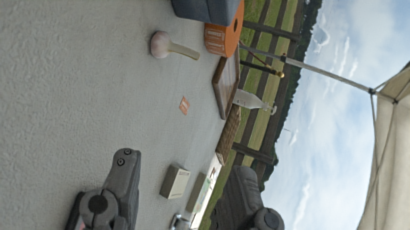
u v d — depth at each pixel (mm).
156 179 413
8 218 127
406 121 1254
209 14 270
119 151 90
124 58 229
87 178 221
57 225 186
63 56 152
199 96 517
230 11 259
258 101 877
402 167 1162
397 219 1032
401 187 1107
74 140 190
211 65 535
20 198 138
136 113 285
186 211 750
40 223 163
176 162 497
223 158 1098
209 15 273
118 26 203
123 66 232
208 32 420
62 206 190
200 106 547
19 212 138
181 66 375
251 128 3140
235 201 95
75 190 205
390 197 1182
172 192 457
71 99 174
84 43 169
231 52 492
